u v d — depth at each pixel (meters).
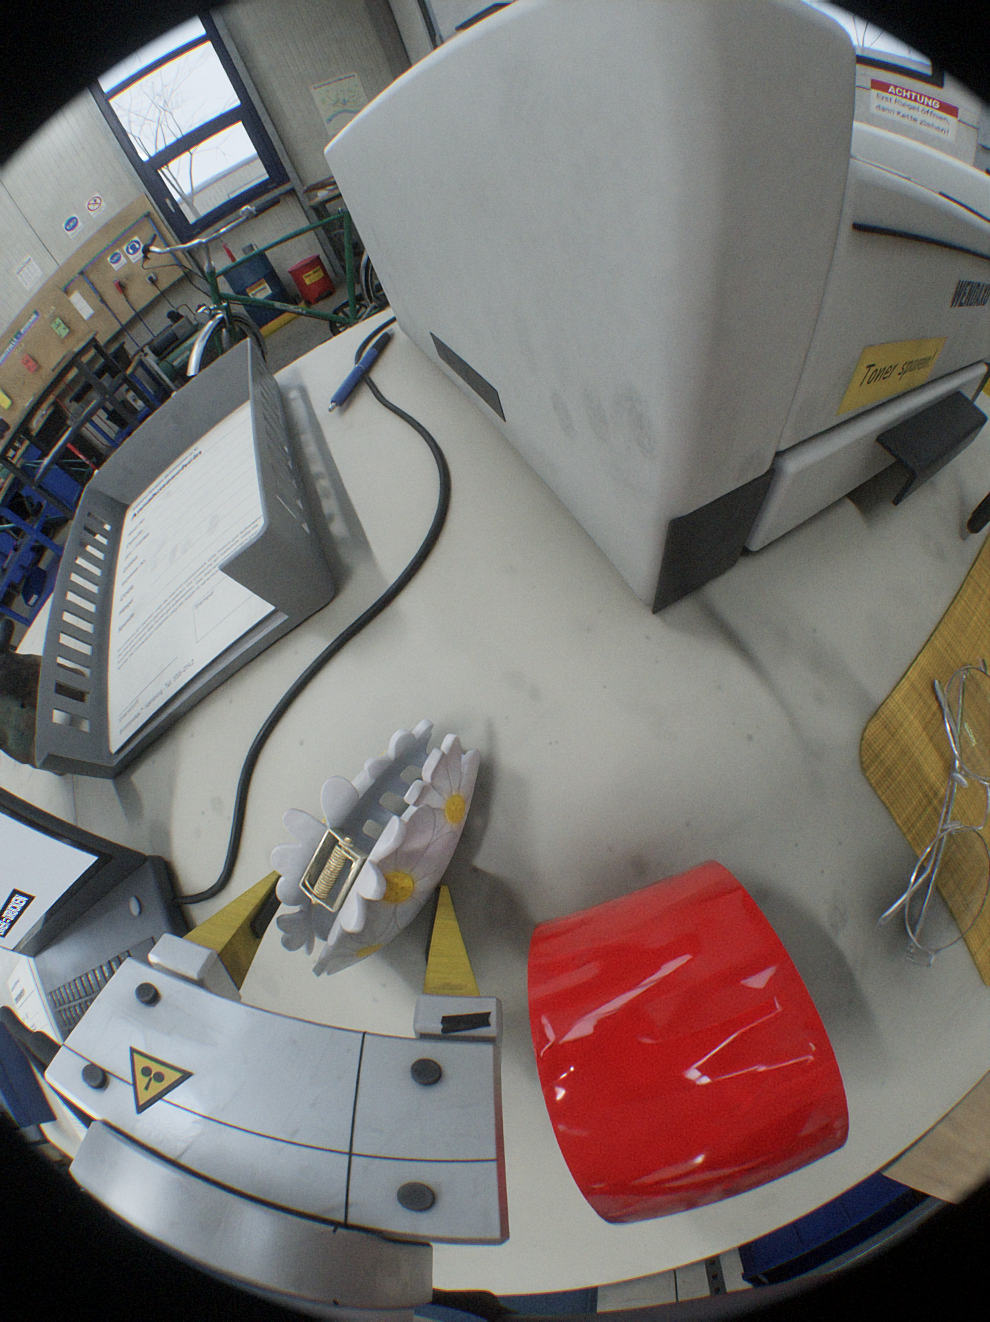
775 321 0.061
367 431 0.261
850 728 0.140
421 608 0.196
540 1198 0.075
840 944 0.108
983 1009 0.064
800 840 0.129
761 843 0.133
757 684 0.156
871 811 0.126
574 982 0.066
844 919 0.112
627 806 0.148
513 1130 0.097
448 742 0.137
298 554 0.173
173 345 2.075
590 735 0.161
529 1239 0.058
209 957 0.070
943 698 0.127
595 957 0.071
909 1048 0.073
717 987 0.054
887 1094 0.064
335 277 2.733
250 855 0.163
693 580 0.156
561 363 0.106
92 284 1.255
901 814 0.120
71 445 1.858
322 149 1.557
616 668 0.169
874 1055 0.079
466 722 0.172
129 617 0.240
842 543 0.170
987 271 0.051
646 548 0.132
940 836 0.095
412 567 0.201
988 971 0.073
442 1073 0.052
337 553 0.221
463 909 0.143
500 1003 0.078
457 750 0.140
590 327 0.082
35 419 1.727
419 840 0.121
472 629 0.187
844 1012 0.094
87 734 0.191
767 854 0.131
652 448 0.093
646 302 0.060
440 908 0.117
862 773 0.133
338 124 1.393
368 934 0.111
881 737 0.134
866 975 0.099
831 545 0.171
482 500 0.215
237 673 0.204
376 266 0.228
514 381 0.149
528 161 0.050
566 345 0.097
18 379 0.787
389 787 0.152
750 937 0.060
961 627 0.139
